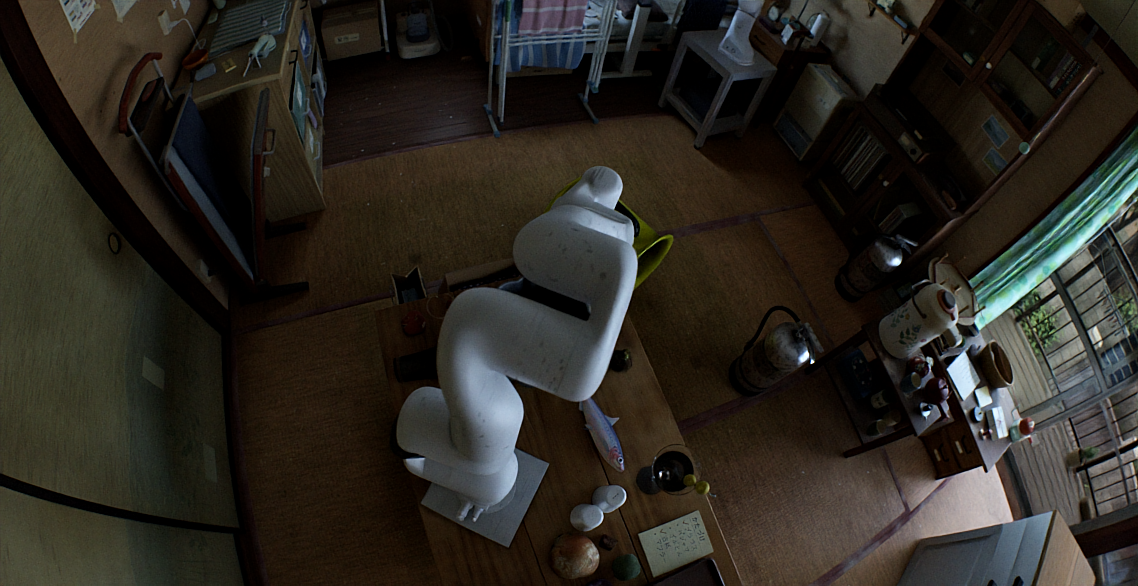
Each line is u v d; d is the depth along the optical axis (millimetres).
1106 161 990
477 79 2654
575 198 761
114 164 920
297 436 1497
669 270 2109
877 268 1920
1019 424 1443
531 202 2201
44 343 562
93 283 795
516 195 2212
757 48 2479
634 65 2962
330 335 1722
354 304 1806
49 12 494
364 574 1295
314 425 1532
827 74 2288
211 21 1524
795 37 2264
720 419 1771
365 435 1550
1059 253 1363
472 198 2168
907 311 1392
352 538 1353
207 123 1361
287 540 1296
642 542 875
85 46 698
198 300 1406
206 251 1565
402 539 1385
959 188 1777
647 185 2367
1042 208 1394
